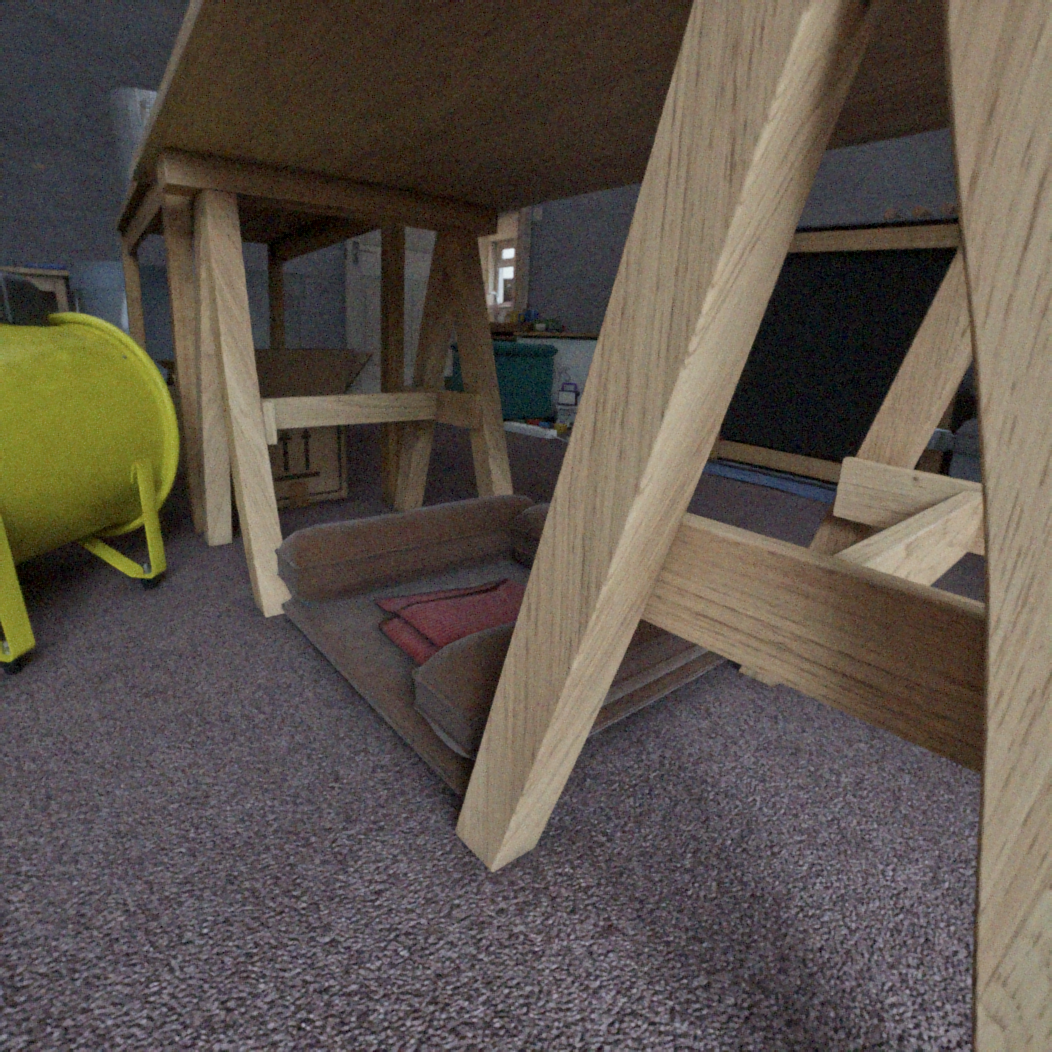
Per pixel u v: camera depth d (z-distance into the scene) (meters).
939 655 0.196
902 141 1.937
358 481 1.578
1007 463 0.138
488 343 1.011
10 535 0.583
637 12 0.376
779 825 0.455
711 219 0.190
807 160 0.188
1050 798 0.141
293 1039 0.282
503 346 2.670
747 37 0.165
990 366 0.137
